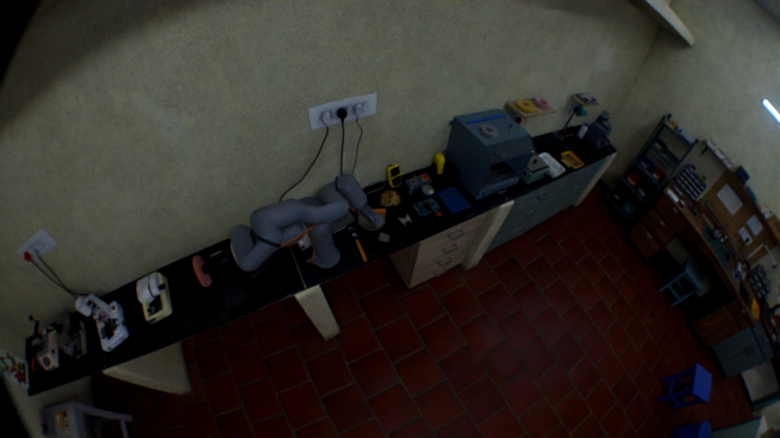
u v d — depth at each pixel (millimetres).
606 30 1426
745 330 1369
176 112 697
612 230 2696
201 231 1127
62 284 648
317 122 1072
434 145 1581
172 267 1113
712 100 1515
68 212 565
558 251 2443
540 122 1967
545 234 2544
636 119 2435
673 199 1957
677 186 2114
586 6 1178
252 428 1350
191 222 1056
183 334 947
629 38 1614
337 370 1684
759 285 1374
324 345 1771
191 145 820
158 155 752
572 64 1581
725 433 887
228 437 1269
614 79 2026
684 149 2022
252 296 1115
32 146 308
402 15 879
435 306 2032
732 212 1650
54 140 385
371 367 1725
